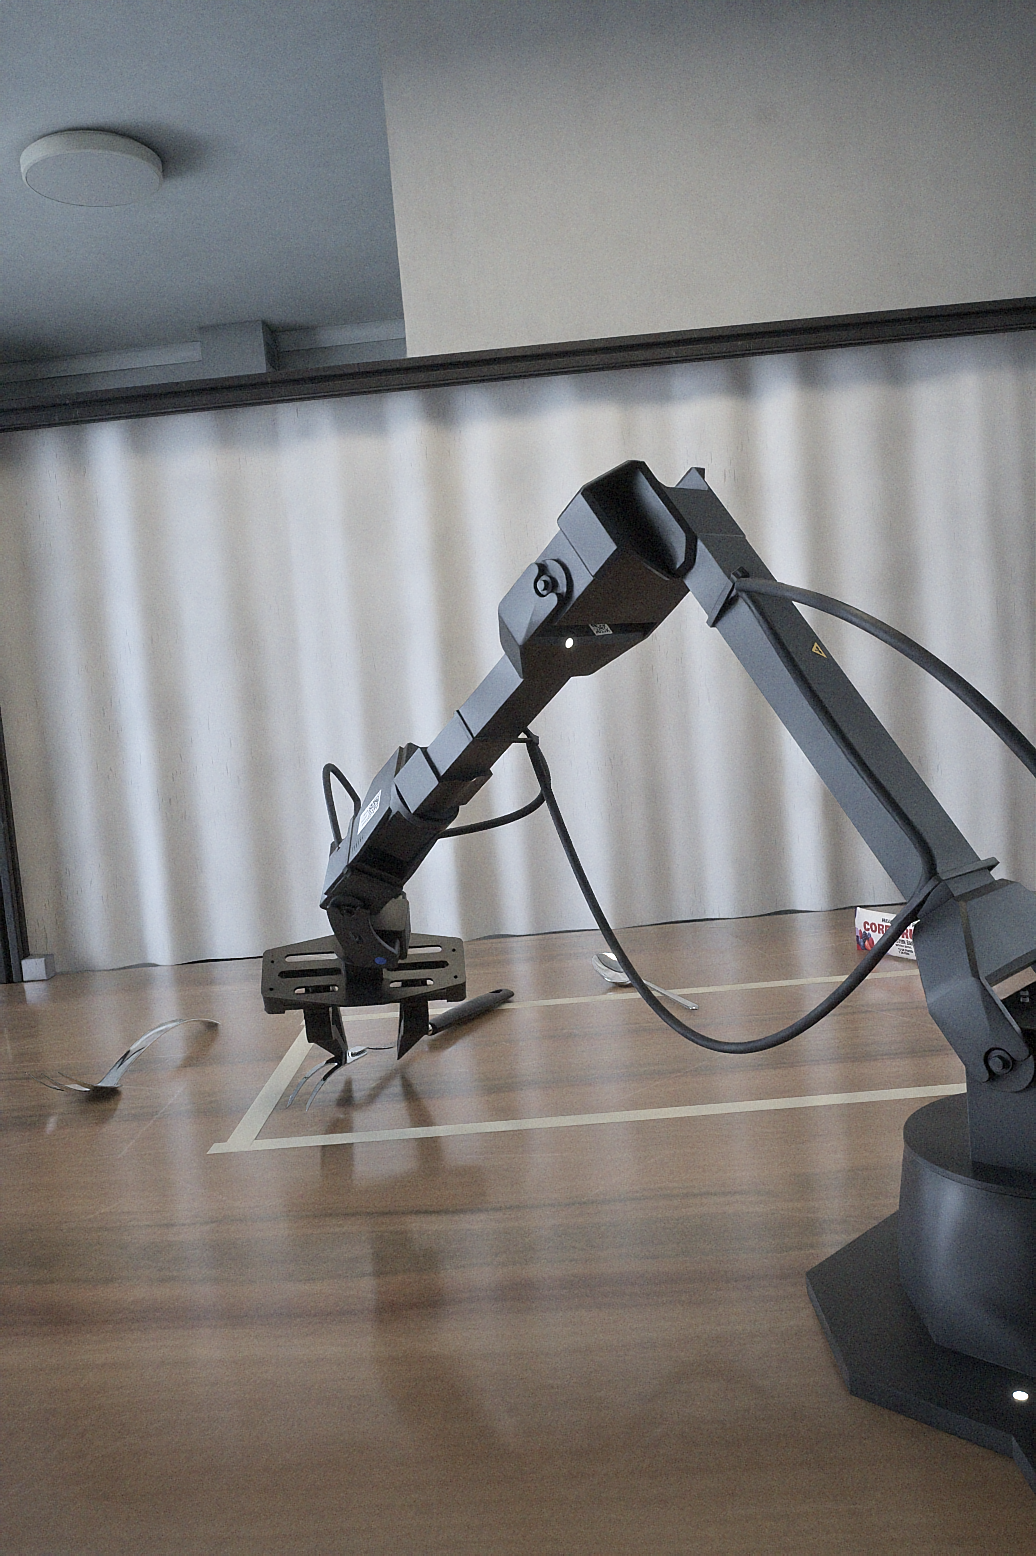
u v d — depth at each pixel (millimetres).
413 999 916
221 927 1492
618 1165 738
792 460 1424
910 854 526
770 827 1470
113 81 2554
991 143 1437
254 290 3899
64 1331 591
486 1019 1101
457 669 1460
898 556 1438
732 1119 797
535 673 664
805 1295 563
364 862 794
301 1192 740
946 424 1424
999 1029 475
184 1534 434
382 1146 805
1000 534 1425
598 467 1431
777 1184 689
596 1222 661
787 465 1426
